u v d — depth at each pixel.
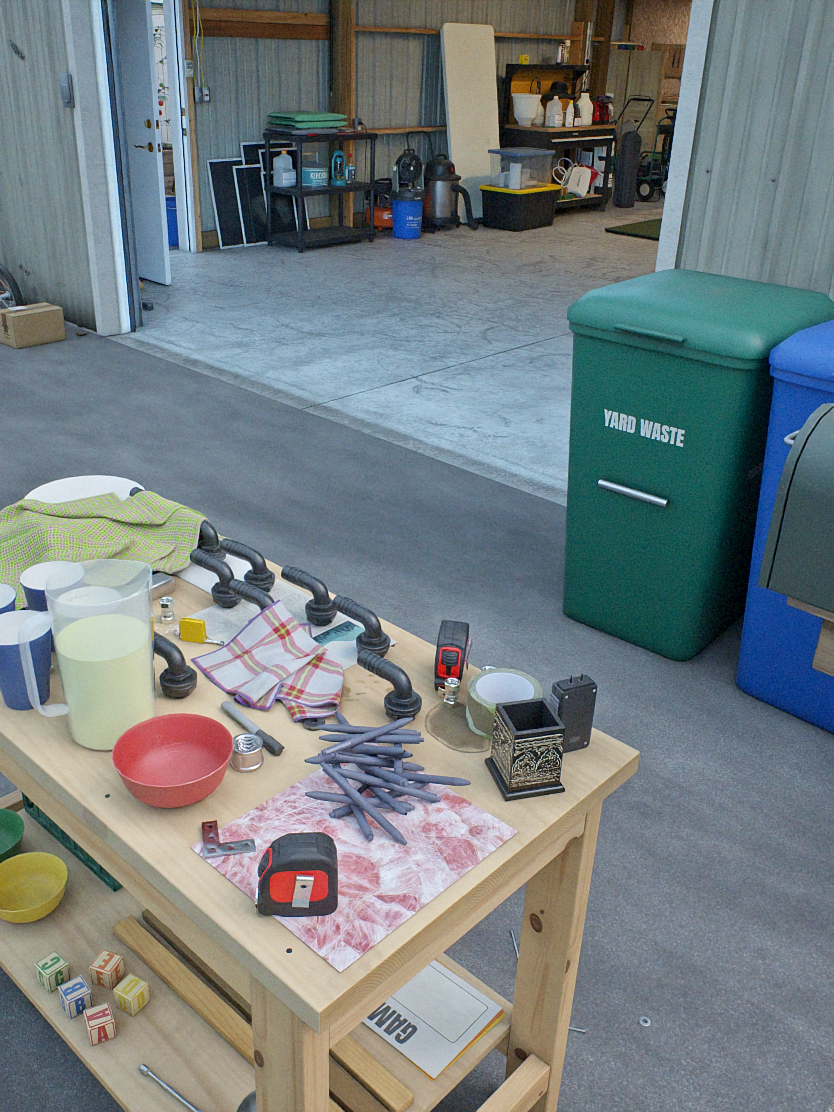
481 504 4.139
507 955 2.101
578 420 3.019
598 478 3.050
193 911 1.155
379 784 1.284
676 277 3.085
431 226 10.236
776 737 2.799
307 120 8.460
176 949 1.829
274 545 3.747
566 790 1.339
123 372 5.566
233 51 8.407
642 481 2.954
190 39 8.109
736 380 2.659
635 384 2.849
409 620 3.296
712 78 3.231
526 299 7.468
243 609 1.729
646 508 2.979
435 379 5.639
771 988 2.048
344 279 7.875
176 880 1.175
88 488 2.052
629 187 11.758
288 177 8.721
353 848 1.228
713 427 2.744
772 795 2.580
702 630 3.108
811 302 2.886
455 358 6.024
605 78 11.911
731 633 3.290
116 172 5.894
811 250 3.190
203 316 6.713
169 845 1.225
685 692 2.980
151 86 6.860
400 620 3.294
